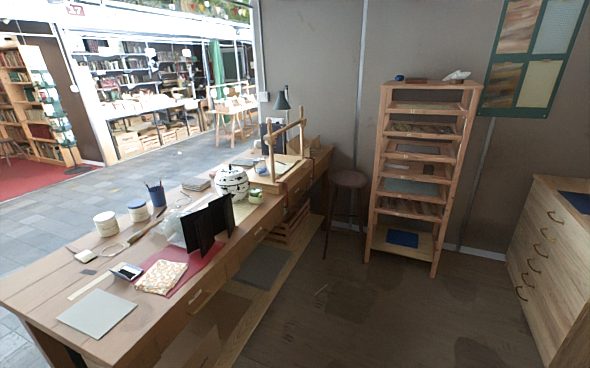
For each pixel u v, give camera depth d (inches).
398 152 78.62
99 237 50.52
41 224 123.19
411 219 100.18
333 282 86.23
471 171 85.83
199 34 250.27
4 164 202.12
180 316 39.08
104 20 175.78
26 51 163.44
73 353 50.77
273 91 101.64
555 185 70.19
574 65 67.20
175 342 50.78
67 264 43.86
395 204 88.09
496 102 75.99
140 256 45.18
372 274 88.94
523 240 78.09
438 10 73.33
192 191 67.53
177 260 43.96
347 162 101.23
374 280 86.52
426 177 75.18
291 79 97.06
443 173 79.19
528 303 69.86
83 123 181.38
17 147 201.06
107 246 47.94
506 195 84.62
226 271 48.29
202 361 51.83
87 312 35.00
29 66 156.43
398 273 89.02
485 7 69.40
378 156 77.79
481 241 93.29
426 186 85.57
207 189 68.35
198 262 43.39
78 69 169.19
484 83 75.39
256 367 62.94
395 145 85.55
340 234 109.67
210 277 42.31
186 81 371.65
